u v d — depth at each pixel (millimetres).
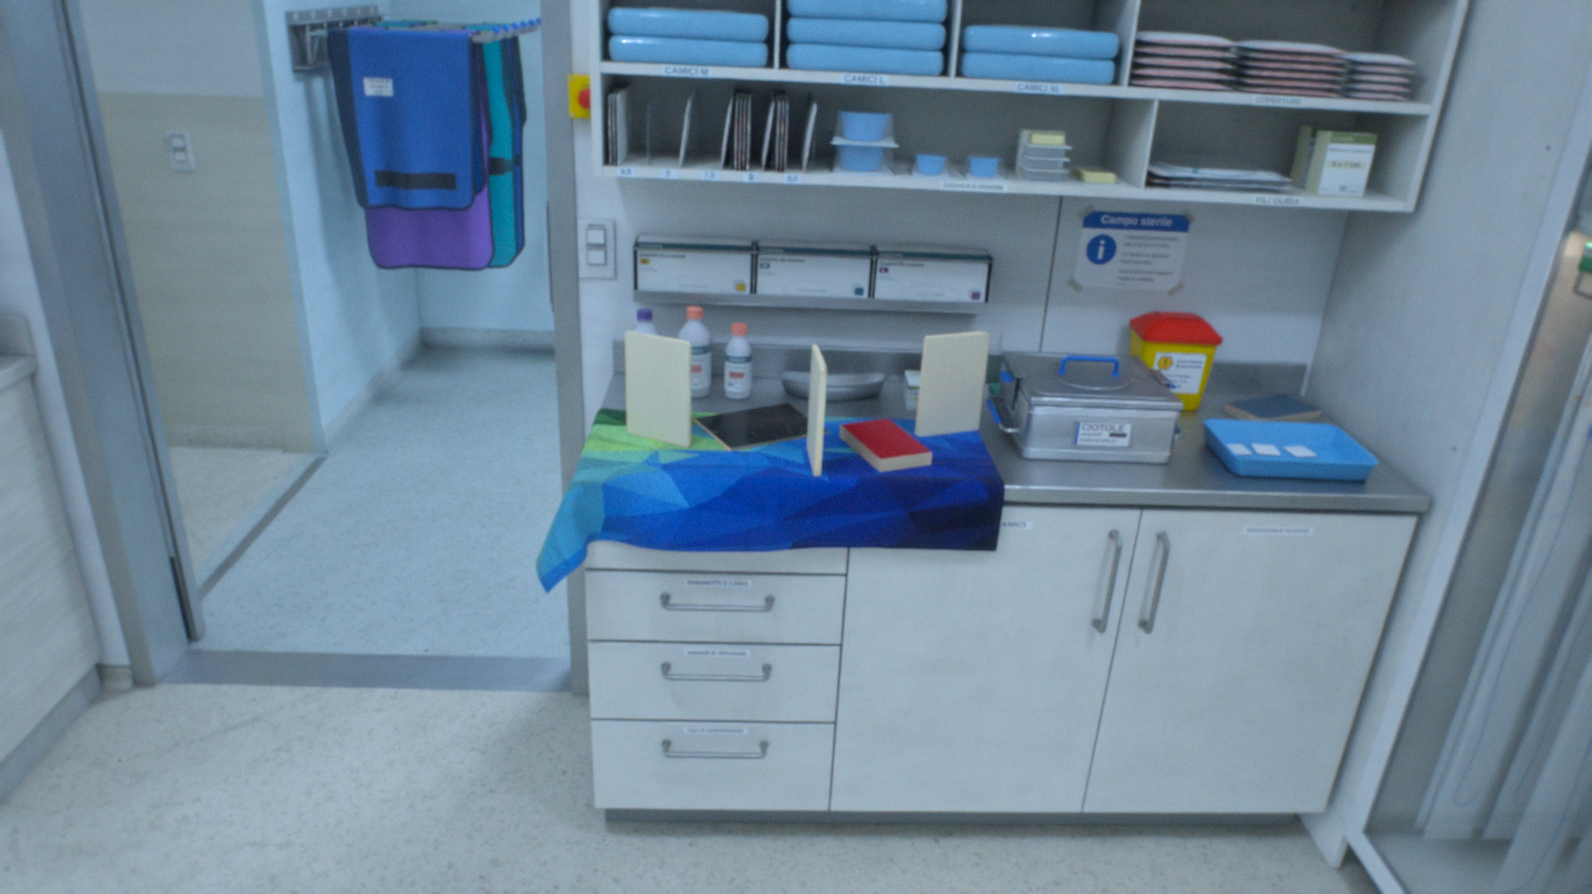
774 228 2325
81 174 2360
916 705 2180
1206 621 2124
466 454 4125
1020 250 2365
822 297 2307
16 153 2191
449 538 3518
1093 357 2151
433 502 3746
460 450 4156
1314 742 2261
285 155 3629
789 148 2246
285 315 3846
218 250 3742
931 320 2423
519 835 2329
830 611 2081
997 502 1974
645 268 2275
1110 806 2310
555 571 1935
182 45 3465
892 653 2126
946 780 2263
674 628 2083
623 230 2314
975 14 2152
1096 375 2162
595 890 2200
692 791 2249
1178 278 2403
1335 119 2261
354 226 4293
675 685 2138
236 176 3642
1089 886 2271
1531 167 1794
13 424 2312
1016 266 2379
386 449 4132
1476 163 1934
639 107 2201
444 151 3844
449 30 3831
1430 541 2042
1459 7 1934
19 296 2320
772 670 2132
